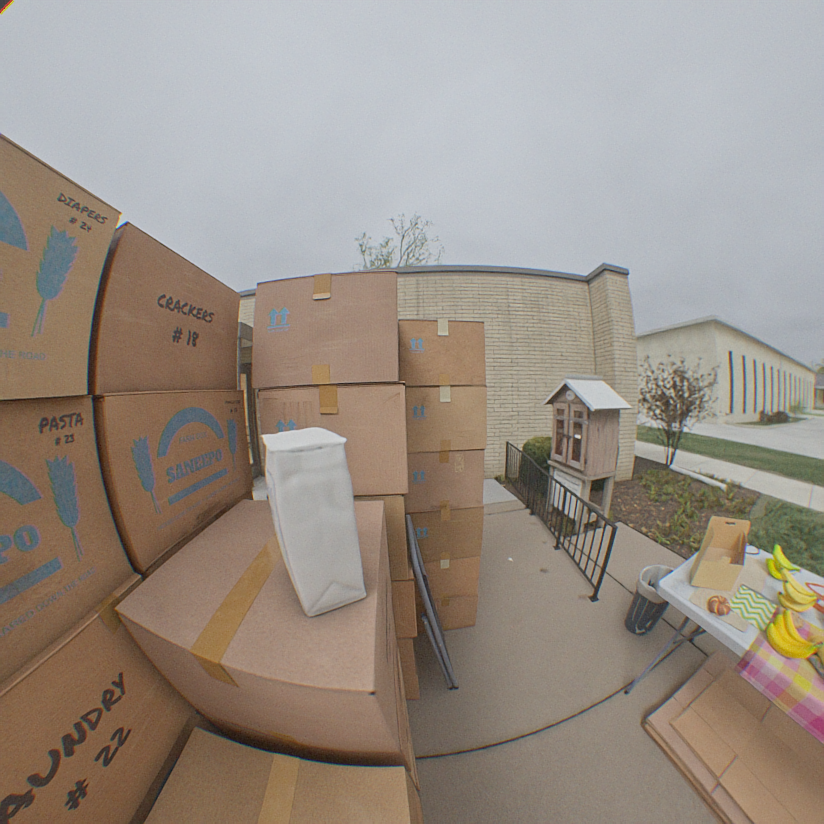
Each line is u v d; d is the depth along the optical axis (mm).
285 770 111
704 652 500
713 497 2252
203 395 495
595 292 3747
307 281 619
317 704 162
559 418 2900
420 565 1236
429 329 1166
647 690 510
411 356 1167
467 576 1339
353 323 646
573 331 4047
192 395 453
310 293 624
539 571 1896
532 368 4153
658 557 1631
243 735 166
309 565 258
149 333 306
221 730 172
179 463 398
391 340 662
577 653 994
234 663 154
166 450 360
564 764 309
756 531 1130
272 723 163
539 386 4179
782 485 1503
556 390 2685
